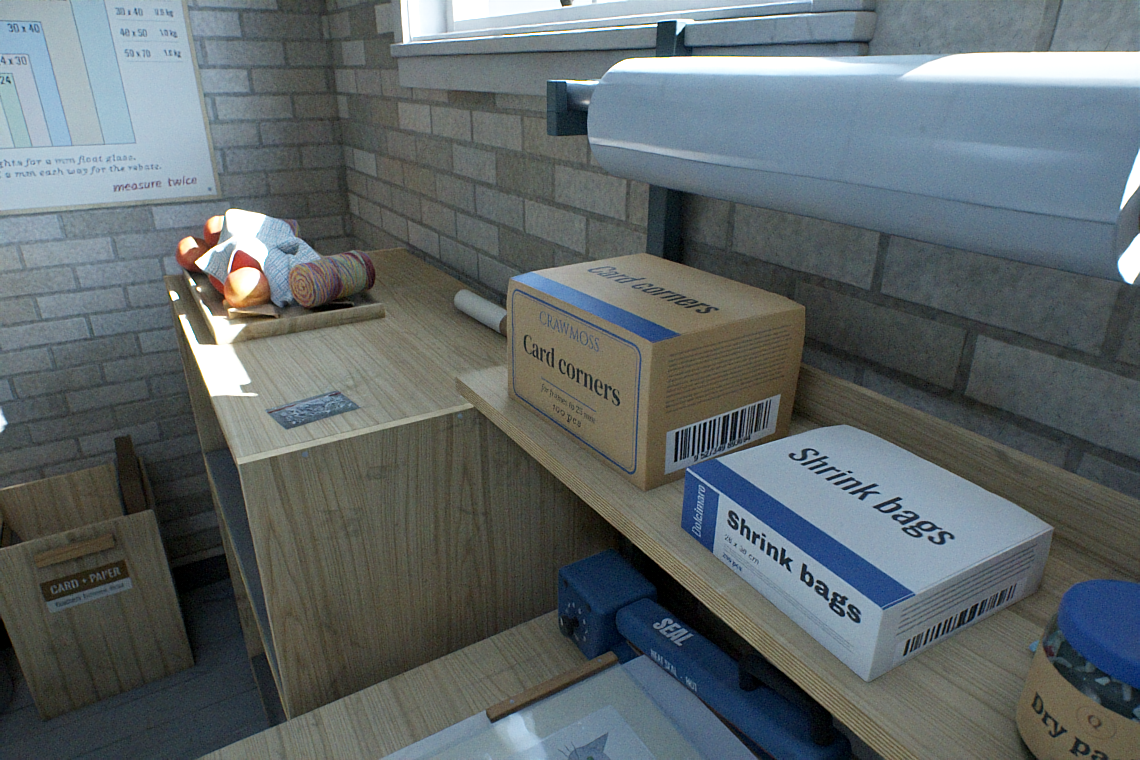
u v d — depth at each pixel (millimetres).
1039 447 663
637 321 669
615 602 1066
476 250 1632
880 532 519
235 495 1709
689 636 975
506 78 1327
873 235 764
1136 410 591
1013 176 410
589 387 720
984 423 703
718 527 580
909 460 616
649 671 1026
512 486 1152
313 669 1072
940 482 583
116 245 2126
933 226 473
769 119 552
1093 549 587
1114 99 374
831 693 469
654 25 943
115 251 2130
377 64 1925
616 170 766
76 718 2094
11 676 2238
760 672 831
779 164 552
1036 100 403
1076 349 619
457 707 1045
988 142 419
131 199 2099
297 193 2338
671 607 1250
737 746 913
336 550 1023
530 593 1255
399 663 1155
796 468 602
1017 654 494
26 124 1918
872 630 458
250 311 1371
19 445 2172
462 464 1086
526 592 1249
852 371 823
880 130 476
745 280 936
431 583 1133
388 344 1300
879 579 472
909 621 467
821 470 600
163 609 2160
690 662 926
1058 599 545
